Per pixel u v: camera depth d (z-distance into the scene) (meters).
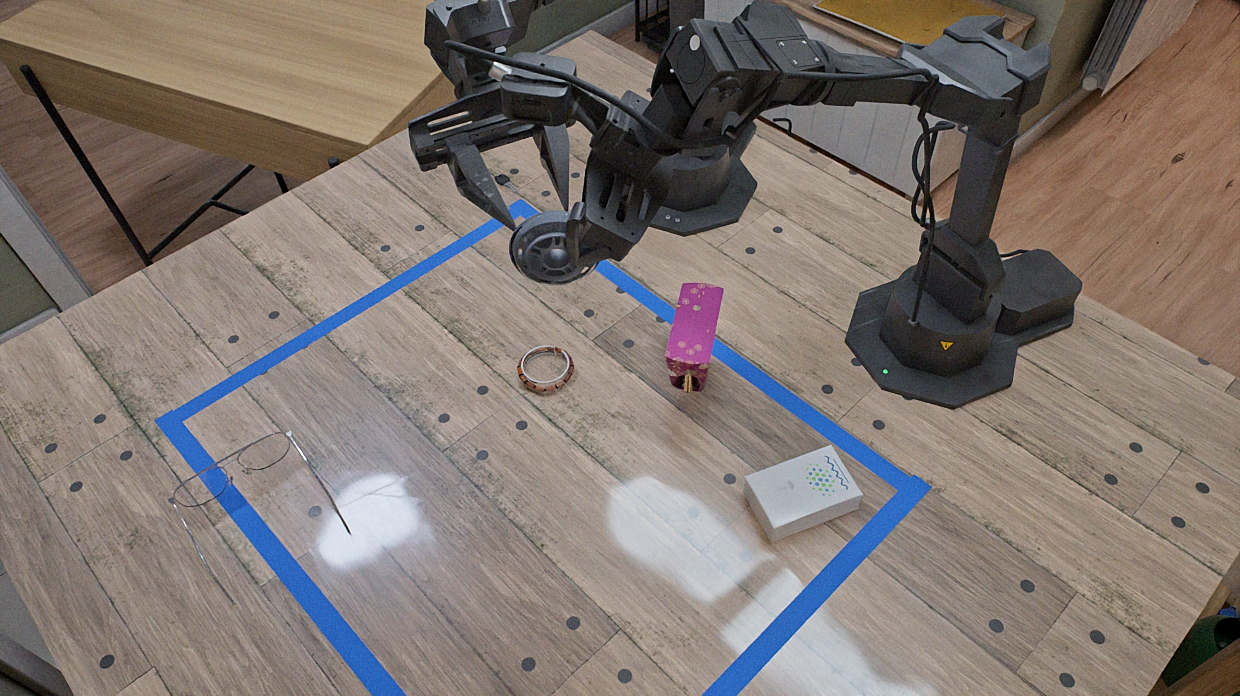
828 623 0.868
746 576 0.903
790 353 1.090
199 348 1.124
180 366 1.105
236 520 0.962
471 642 0.867
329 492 0.981
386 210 1.285
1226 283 2.254
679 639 0.862
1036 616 0.867
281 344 1.124
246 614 0.892
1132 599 0.876
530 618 0.881
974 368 1.055
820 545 0.923
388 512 0.963
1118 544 0.914
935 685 0.827
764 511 0.913
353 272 1.205
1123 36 2.401
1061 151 2.613
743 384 1.062
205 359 1.112
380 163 1.356
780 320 1.126
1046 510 0.941
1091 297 2.237
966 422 1.017
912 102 0.682
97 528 0.961
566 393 1.061
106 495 0.987
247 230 1.266
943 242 0.967
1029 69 0.708
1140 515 0.934
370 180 1.331
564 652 0.857
